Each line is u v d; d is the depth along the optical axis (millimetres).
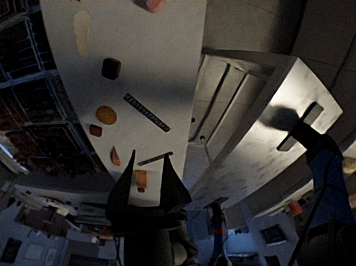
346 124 459
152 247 100
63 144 383
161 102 237
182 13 140
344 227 75
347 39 344
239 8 646
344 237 67
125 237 110
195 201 621
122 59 175
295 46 733
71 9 110
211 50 625
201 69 782
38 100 282
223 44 830
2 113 238
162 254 99
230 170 427
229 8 650
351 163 450
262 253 1592
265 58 259
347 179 758
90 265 2727
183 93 228
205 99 1155
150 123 268
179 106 246
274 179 1068
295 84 214
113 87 205
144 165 372
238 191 597
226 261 336
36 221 2255
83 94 204
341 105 480
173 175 154
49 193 504
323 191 138
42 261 1967
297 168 824
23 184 458
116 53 168
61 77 174
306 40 623
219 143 1609
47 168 470
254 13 663
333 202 116
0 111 231
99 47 157
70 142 397
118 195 107
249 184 551
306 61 673
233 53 406
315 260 85
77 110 224
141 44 164
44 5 92
